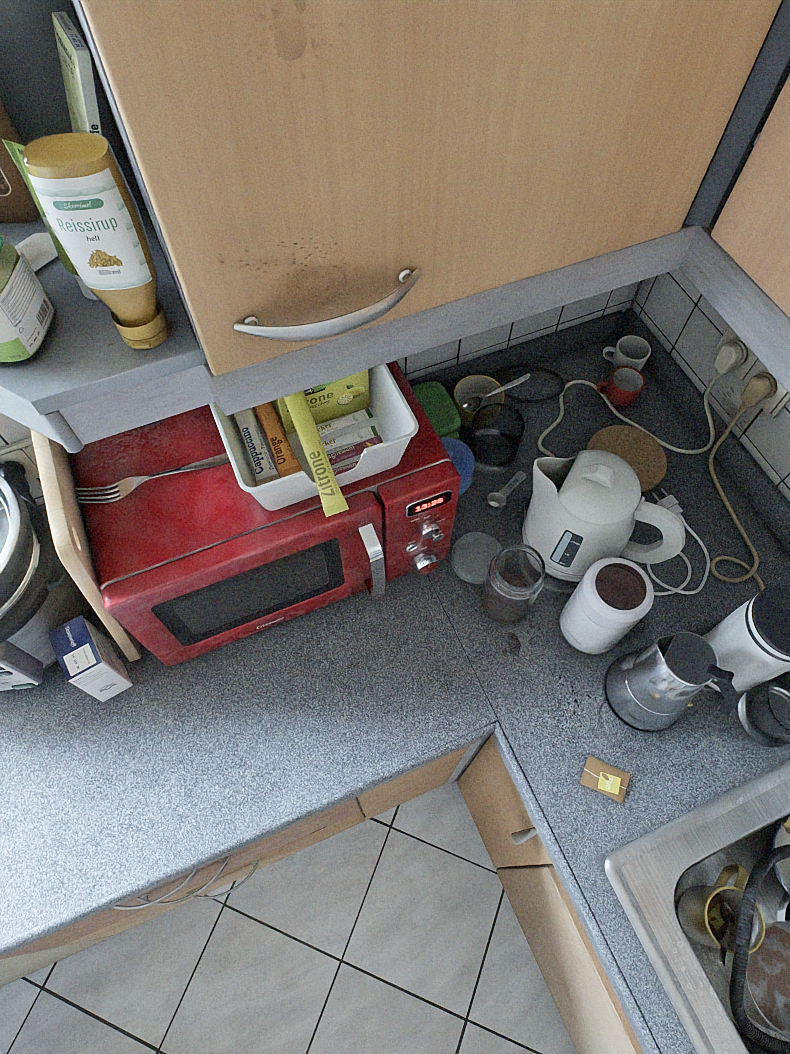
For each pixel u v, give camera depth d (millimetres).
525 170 490
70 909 838
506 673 983
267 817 890
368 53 375
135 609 782
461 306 594
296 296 503
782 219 543
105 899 843
